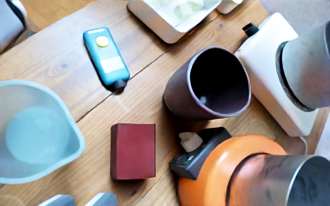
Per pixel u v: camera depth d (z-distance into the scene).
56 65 0.278
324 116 0.537
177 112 0.276
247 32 0.409
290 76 0.358
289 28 0.437
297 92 0.360
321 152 0.471
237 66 0.266
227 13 0.446
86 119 0.282
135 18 0.346
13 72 0.252
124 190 0.283
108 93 0.302
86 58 0.298
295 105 0.382
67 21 0.296
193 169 0.257
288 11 0.944
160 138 0.322
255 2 0.505
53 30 0.285
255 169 0.226
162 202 0.302
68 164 0.260
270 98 0.382
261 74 0.360
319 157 0.209
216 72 0.298
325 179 0.239
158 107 0.331
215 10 0.432
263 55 0.372
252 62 0.355
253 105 0.419
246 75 0.261
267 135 0.419
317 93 0.331
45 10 1.108
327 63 0.291
